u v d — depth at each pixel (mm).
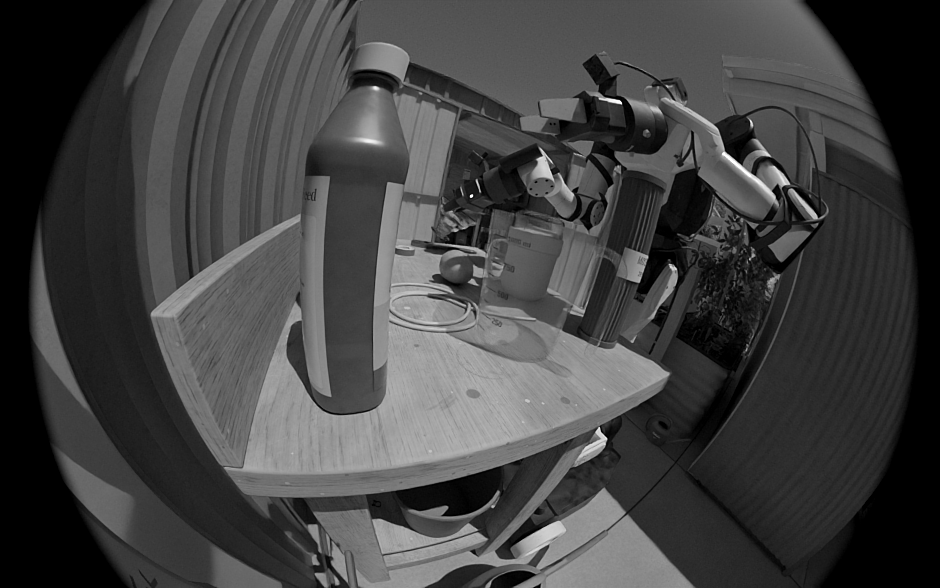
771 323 1194
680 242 537
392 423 163
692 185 410
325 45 403
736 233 1188
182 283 150
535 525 599
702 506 733
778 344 610
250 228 369
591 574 537
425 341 273
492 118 2186
